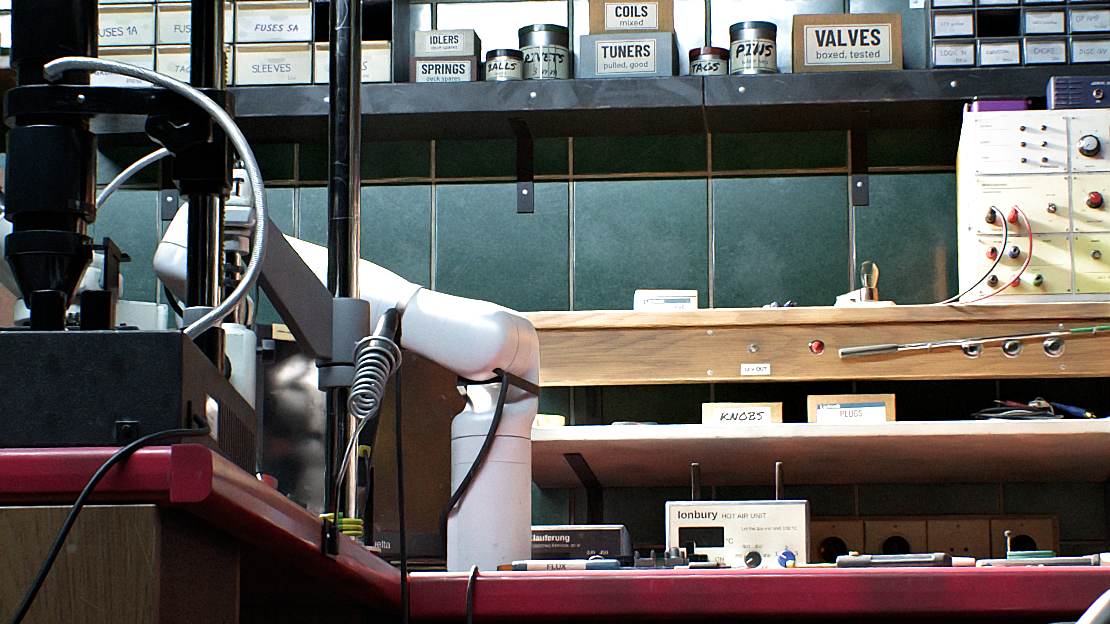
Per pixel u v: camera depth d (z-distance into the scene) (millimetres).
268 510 2310
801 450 3801
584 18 4314
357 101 2976
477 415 3376
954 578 3046
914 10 4271
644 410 4204
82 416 2184
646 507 4179
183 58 4189
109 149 4344
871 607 3048
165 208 4317
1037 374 3717
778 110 4128
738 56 4146
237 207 2787
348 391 2919
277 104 4158
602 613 3074
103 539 2103
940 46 4095
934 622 3364
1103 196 3766
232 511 2190
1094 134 3781
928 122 4200
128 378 2188
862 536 4110
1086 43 4077
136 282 4305
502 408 3366
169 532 2191
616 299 4236
